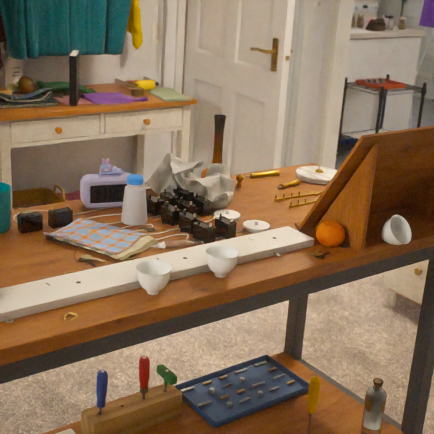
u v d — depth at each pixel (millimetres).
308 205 1986
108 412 2022
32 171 3853
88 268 1532
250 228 1771
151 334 1454
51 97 3336
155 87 3912
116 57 3941
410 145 1733
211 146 4088
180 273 1510
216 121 2024
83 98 3535
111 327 1339
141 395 2106
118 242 1647
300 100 4784
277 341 3077
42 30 3466
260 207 1948
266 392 2282
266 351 2997
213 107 4022
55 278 1437
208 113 4070
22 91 3535
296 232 1744
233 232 1728
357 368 2919
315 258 1655
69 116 3362
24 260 1549
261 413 2184
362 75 5838
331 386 2340
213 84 3987
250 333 3125
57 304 1360
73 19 3515
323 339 3116
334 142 4956
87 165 4032
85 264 1550
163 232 1738
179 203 1835
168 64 4142
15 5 3347
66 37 3520
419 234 1835
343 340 3119
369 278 3720
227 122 3925
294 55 4719
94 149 4028
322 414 2198
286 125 4865
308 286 1684
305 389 2288
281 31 3465
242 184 2121
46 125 3295
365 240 1708
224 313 1554
